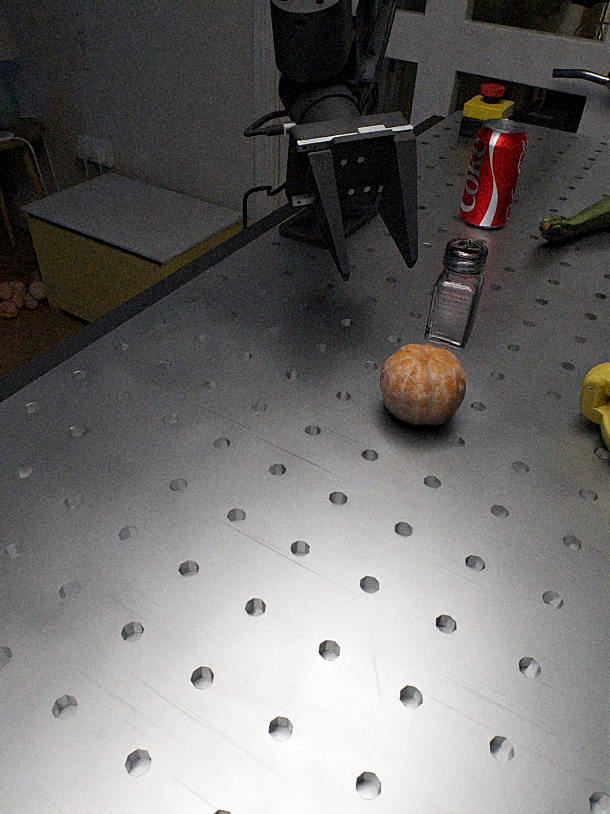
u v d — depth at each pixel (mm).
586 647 361
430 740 319
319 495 443
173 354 564
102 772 301
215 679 339
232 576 389
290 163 522
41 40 2115
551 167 981
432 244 754
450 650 357
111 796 294
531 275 704
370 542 413
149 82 1964
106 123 2160
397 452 479
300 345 582
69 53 2078
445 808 295
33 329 2154
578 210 853
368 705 331
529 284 688
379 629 365
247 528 418
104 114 2142
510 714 330
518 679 345
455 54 1408
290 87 554
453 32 1386
